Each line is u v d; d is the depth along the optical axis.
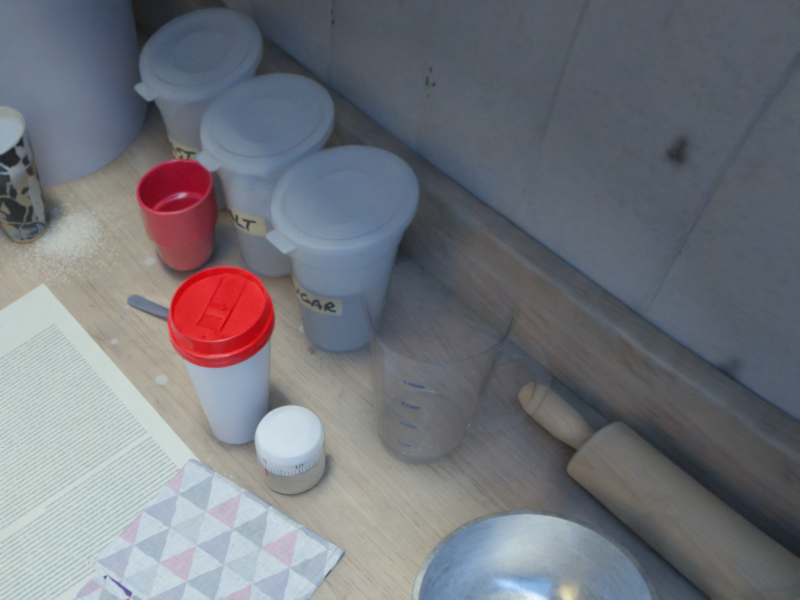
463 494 0.672
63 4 0.779
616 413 0.662
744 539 0.558
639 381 0.619
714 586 0.570
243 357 0.609
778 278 0.515
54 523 0.733
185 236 0.776
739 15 0.473
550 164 0.609
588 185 0.590
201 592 0.671
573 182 0.600
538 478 0.667
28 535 0.732
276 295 0.805
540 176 0.624
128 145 0.944
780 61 0.467
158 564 0.690
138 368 0.796
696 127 0.509
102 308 0.840
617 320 0.613
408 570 0.652
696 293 0.564
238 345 0.601
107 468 0.749
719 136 0.501
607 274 0.621
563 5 0.542
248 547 0.682
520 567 0.618
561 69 0.563
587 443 0.617
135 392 0.783
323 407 0.736
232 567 0.676
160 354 0.799
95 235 0.889
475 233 0.686
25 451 0.775
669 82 0.510
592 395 0.674
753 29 0.470
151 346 0.806
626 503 0.603
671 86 0.510
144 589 0.682
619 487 0.604
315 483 0.697
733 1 0.473
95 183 0.926
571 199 0.610
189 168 0.787
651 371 0.603
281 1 0.789
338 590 0.655
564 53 0.555
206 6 0.877
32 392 0.806
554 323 0.664
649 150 0.538
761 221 0.506
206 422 0.753
